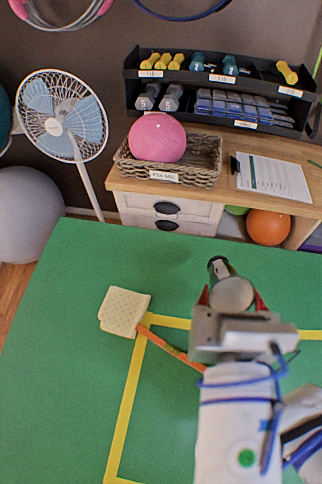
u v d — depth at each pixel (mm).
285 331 209
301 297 623
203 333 281
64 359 529
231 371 229
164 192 692
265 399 196
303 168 753
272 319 299
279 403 186
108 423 438
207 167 729
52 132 714
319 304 605
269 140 856
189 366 527
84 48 693
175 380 507
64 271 686
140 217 866
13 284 1372
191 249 732
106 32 636
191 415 453
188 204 765
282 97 744
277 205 643
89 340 564
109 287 658
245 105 702
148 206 812
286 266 688
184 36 627
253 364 231
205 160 752
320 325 566
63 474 345
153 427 436
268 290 643
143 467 373
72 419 436
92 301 631
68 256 718
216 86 775
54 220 1190
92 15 501
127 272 687
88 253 725
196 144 736
